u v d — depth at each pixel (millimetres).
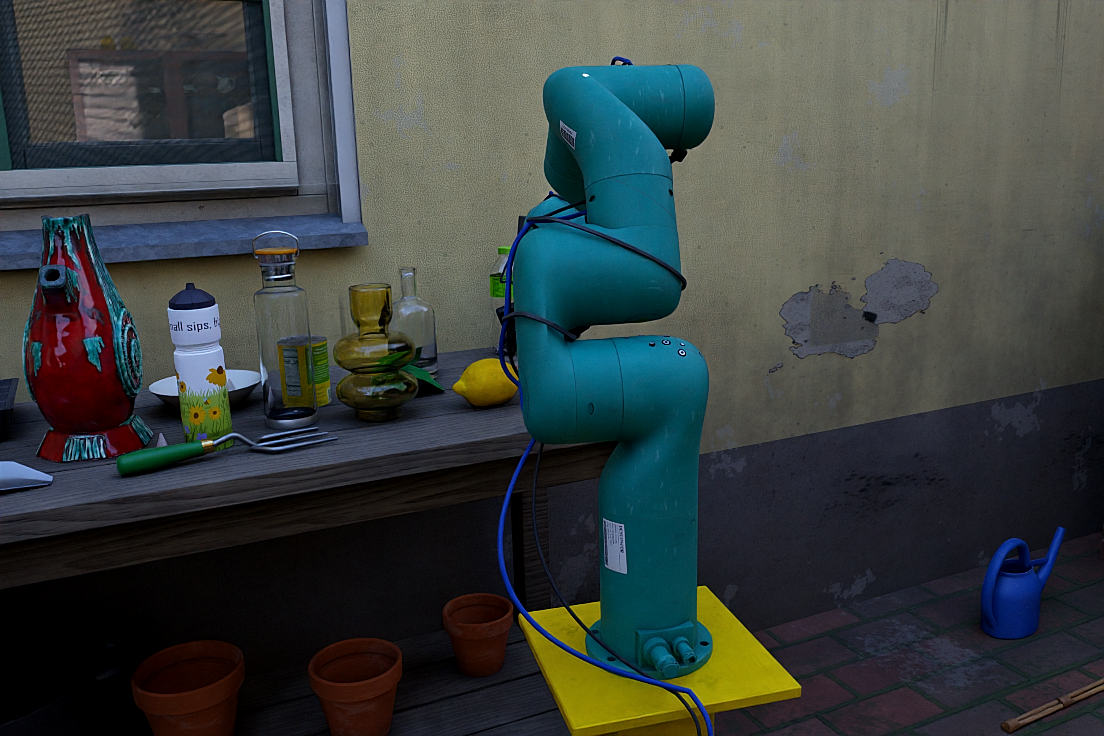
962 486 2597
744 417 2223
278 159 1699
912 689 2097
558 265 831
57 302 1153
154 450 1163
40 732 1296
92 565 1149
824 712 2022
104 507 1078
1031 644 2269
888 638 2318
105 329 1199
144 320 1621
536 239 845
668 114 932
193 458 1217
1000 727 1950
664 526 858
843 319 2295
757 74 2058
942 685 2109
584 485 2068
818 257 2227
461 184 1818
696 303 2103
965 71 2315
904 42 2216
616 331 2029
